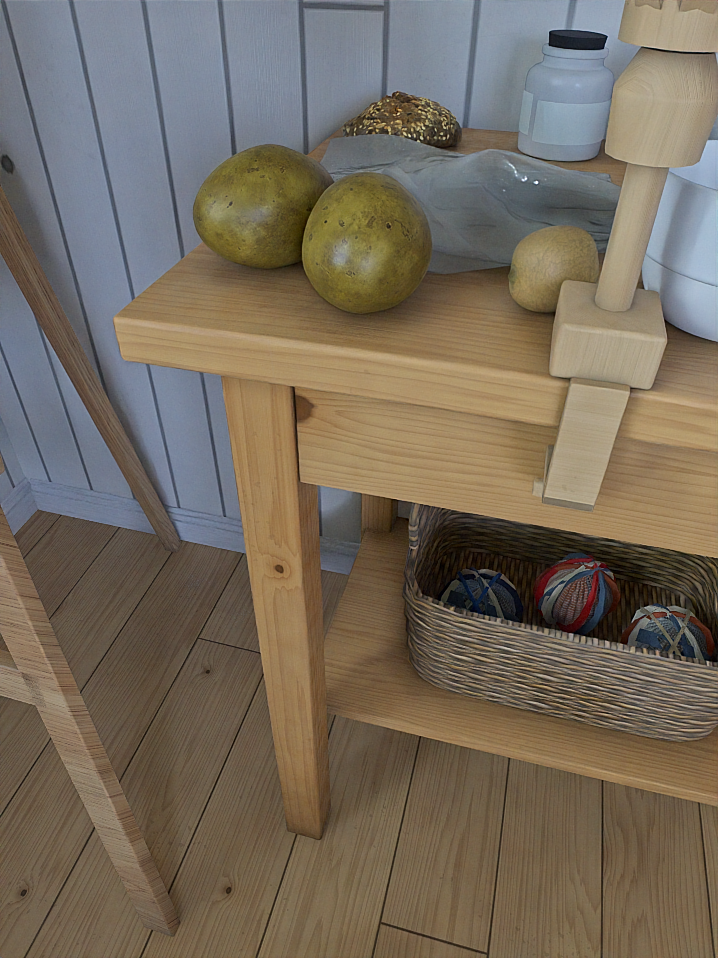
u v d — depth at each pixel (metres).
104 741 1.009
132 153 0.871
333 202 0.344
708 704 0.719
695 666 0.672
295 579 0.560
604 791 0.958
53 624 1.173
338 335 0.367
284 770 0.793
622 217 0.301
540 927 0.826
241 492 0.511
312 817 0.858
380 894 0.854
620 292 0.320
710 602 0.875
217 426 1.135
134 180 0.894
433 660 0.797
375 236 0.335
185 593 1.231
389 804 0.942
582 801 0.947
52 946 0.803
